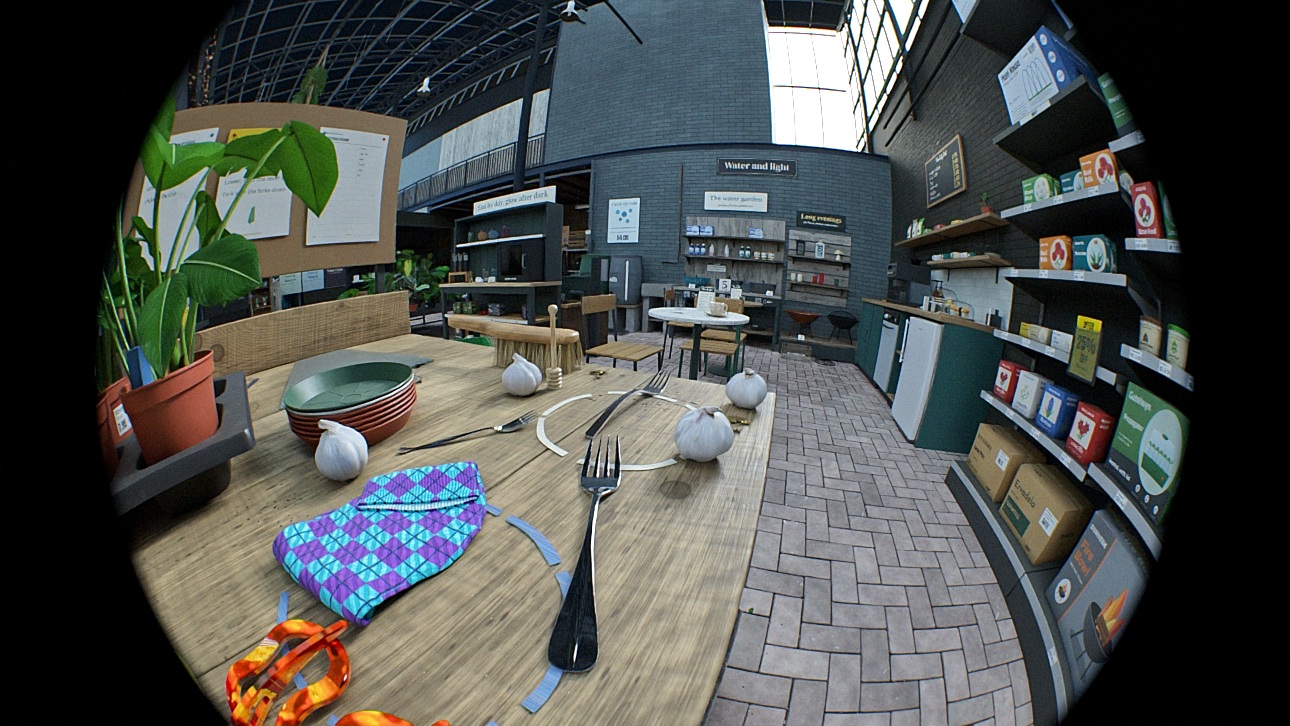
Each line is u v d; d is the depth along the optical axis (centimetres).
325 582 8.9
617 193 550.9
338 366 45.9
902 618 66.2
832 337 470.0
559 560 16.3
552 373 42.4
